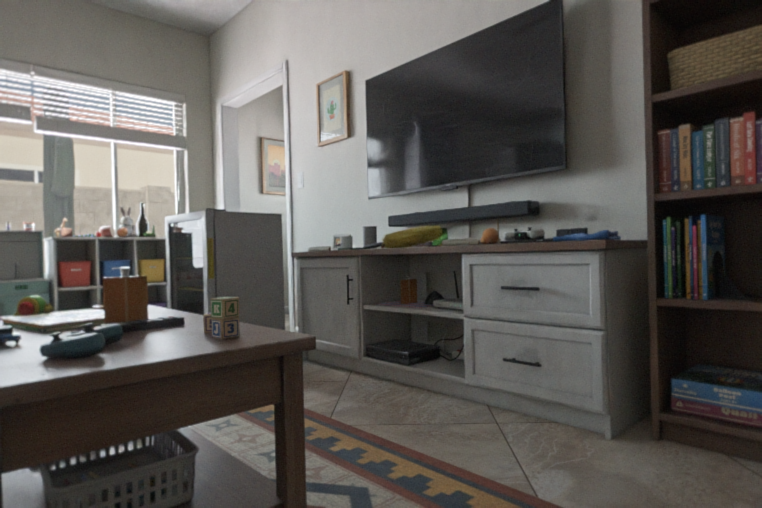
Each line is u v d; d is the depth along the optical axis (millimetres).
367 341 2463
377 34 2915
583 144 2009
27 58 3692
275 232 2695
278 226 2710
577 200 2033
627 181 1885
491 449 1504
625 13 1876
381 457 1454
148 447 1200
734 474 1297
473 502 1179
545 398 1691
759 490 1210
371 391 2175
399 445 1541
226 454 1186
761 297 1483
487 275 1867
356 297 2443
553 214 2114
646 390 1763
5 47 3592
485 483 1274
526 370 1752
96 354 834
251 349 873
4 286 3314
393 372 2340
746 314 1600
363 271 2452
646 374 1765
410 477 1319
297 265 2829
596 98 1966
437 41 2573
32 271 3659
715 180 1440
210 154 4650
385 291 2553
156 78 4326
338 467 1394
